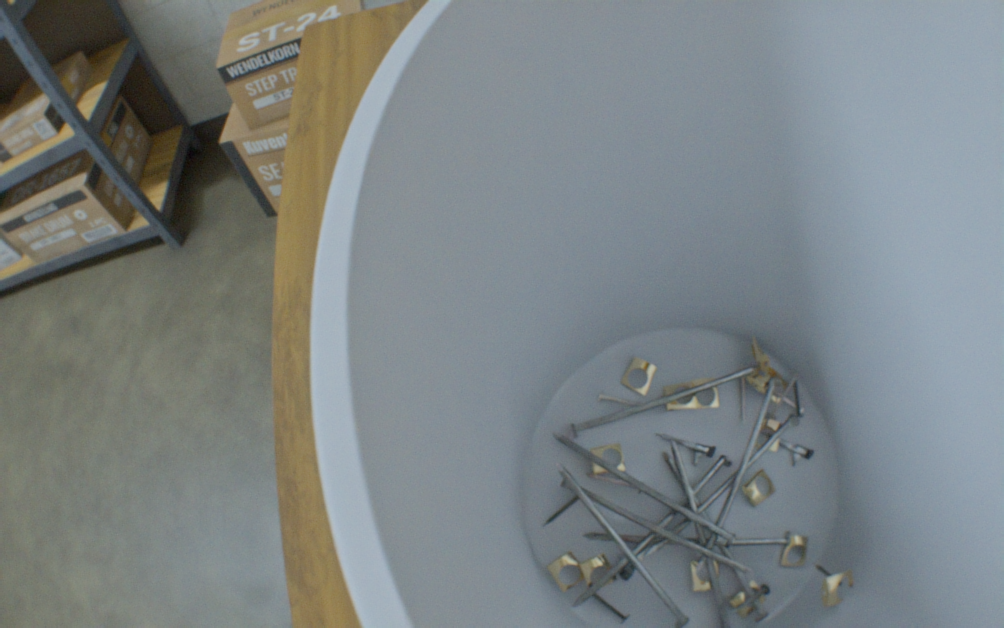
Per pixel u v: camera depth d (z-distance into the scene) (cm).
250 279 141.7
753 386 39.5
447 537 8.6
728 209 30.0
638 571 32.9
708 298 38.9
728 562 31.3
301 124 60.3
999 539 14.5
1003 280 18.2
